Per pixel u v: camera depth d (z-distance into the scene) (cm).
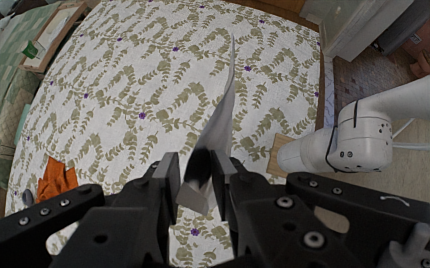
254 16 63.9
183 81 54.4
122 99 52.1
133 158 47.6
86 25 61.7
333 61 146.6
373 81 145.2
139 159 47.6
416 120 39.6
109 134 49.0
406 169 39.4
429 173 28.6
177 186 7.9
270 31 61.9
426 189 27.9
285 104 53.8
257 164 48.7
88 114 50.4
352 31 105.9
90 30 60.6
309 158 30.7
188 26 60.8
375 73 148.7
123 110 51.2
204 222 44.1
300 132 51.7
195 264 40.6
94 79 53.8
